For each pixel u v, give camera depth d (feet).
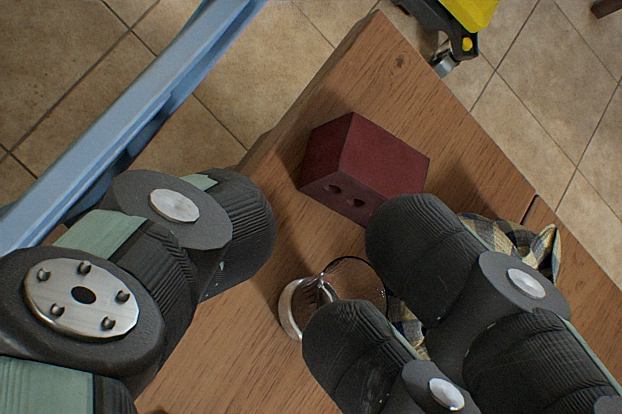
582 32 7.191
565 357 0.534
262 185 2.143
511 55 6.651
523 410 0.523
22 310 0.403
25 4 4.616
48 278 0.423
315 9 5.689
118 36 4.876
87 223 0.508
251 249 0.605
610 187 6.989
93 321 0.414
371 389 0.638
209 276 0.560
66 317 0.408
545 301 0.586
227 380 1.988
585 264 2.737
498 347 0.551
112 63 4.823
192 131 5.014
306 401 2.090
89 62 4.750
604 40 7.333
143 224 0.518
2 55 4.494
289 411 2.060
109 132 1.581
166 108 2.262
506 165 2.630
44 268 0.422
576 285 2.695
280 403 2.051
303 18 5.620
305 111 2.259
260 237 0.614
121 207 0.526
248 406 2.004
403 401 0.618
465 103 6.277
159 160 4.864
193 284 0.524
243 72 5.287
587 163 6.892
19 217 1.464
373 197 2.127
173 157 4.915
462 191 2.509
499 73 6.538
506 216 2.587
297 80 5.497
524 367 0.535
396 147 2.178
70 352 0.396
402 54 2.486
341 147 2.091
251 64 5.330
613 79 7.295
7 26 4.539
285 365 2.079
